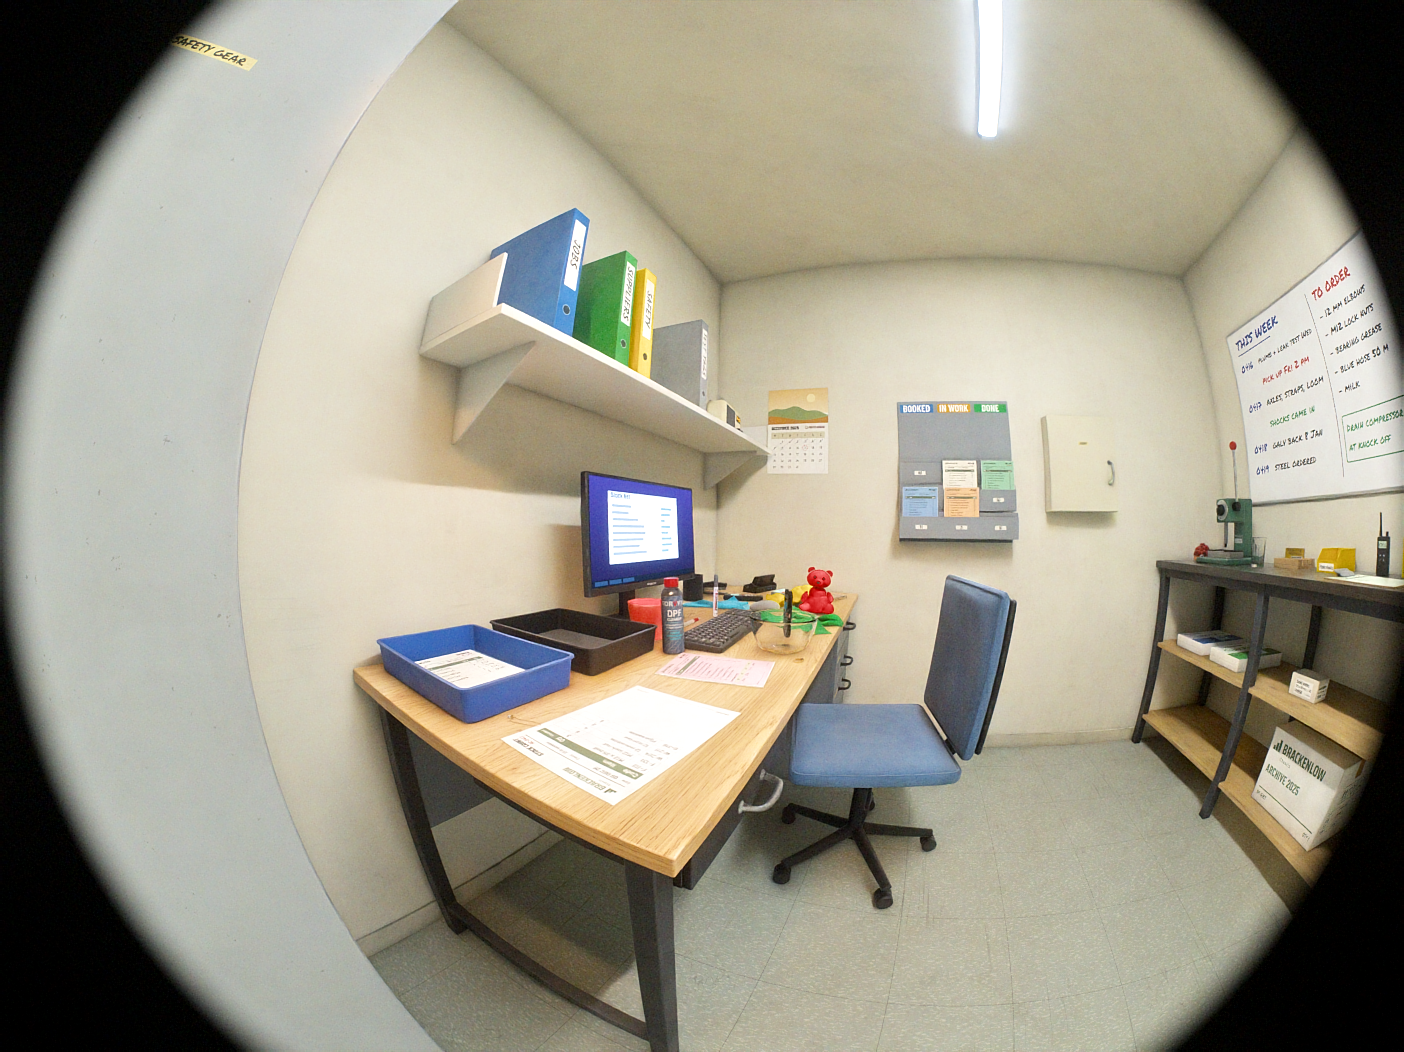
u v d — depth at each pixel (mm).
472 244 810
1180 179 562
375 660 648
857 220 1539
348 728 565
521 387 1012
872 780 823
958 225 1418
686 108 987
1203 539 1092
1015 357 1566
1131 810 758
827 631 1152
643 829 336
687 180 1367
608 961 602
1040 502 1519
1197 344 1067
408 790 592
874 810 1231
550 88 839
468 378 821
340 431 592
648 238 1525
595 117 1001
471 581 891
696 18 622
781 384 2054
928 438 1746
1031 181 1005
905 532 1694
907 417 1788
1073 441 1384
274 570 472
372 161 507
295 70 111
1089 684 1346
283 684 459
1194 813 545
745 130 1086
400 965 404
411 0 164
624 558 1157
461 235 775
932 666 1162
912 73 717
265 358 430
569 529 1208
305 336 496
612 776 427
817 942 667
